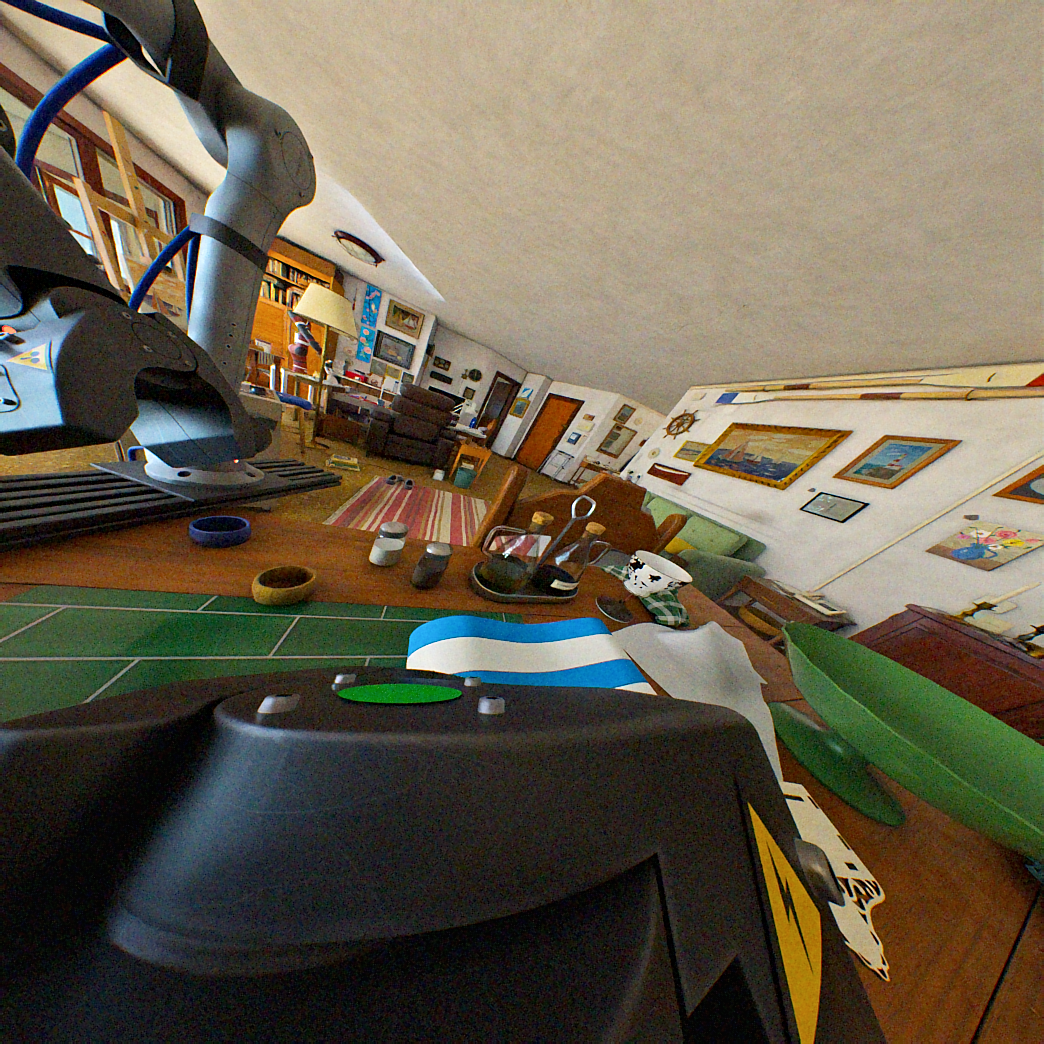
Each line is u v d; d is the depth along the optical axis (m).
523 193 1.420
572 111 0.996
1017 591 1.033
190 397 0.202
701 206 1.165
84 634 0.182
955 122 0.721
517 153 1.222
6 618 0.176
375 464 2.696
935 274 1.101
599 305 2.221
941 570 1.364
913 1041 0.142
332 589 0.290
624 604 0.477
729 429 2.585
